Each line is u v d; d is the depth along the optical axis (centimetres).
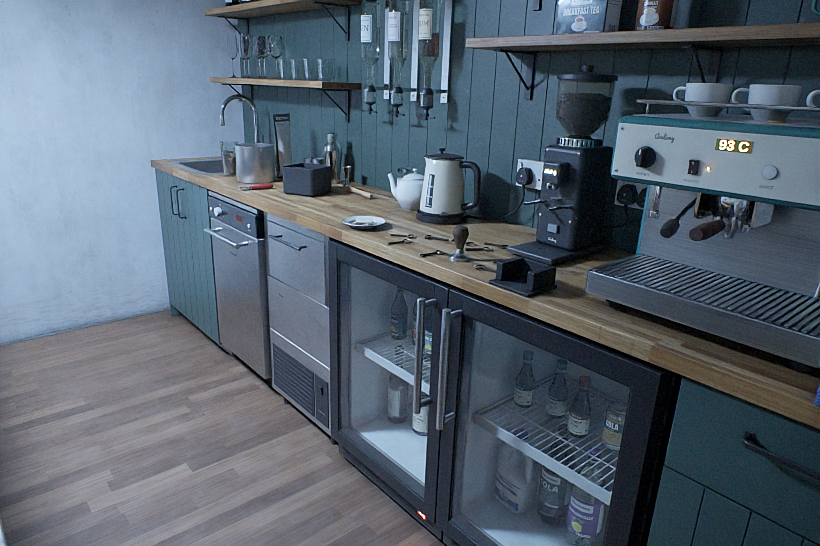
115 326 323.0
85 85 292.1
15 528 178.5
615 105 160.8
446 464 160.9
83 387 259.5
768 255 113.0
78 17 282.7
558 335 122.7
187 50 319.1
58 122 288.5
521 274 139.8
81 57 287.9
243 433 230.1
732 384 96.2
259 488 199.6
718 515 103.9
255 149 247.5
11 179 281.8
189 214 284.4
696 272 121.0
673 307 108.3
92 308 322.7
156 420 236.7
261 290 237.8
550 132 178.6
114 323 326.8
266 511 189.2
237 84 316.8
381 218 188.3
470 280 139.4
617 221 166.8
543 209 159.7
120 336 310.9
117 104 304.1
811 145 90.2
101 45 292.3
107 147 306.5
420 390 155.8
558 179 149.2
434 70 211.9
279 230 218.6
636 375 110.2
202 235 276.0
